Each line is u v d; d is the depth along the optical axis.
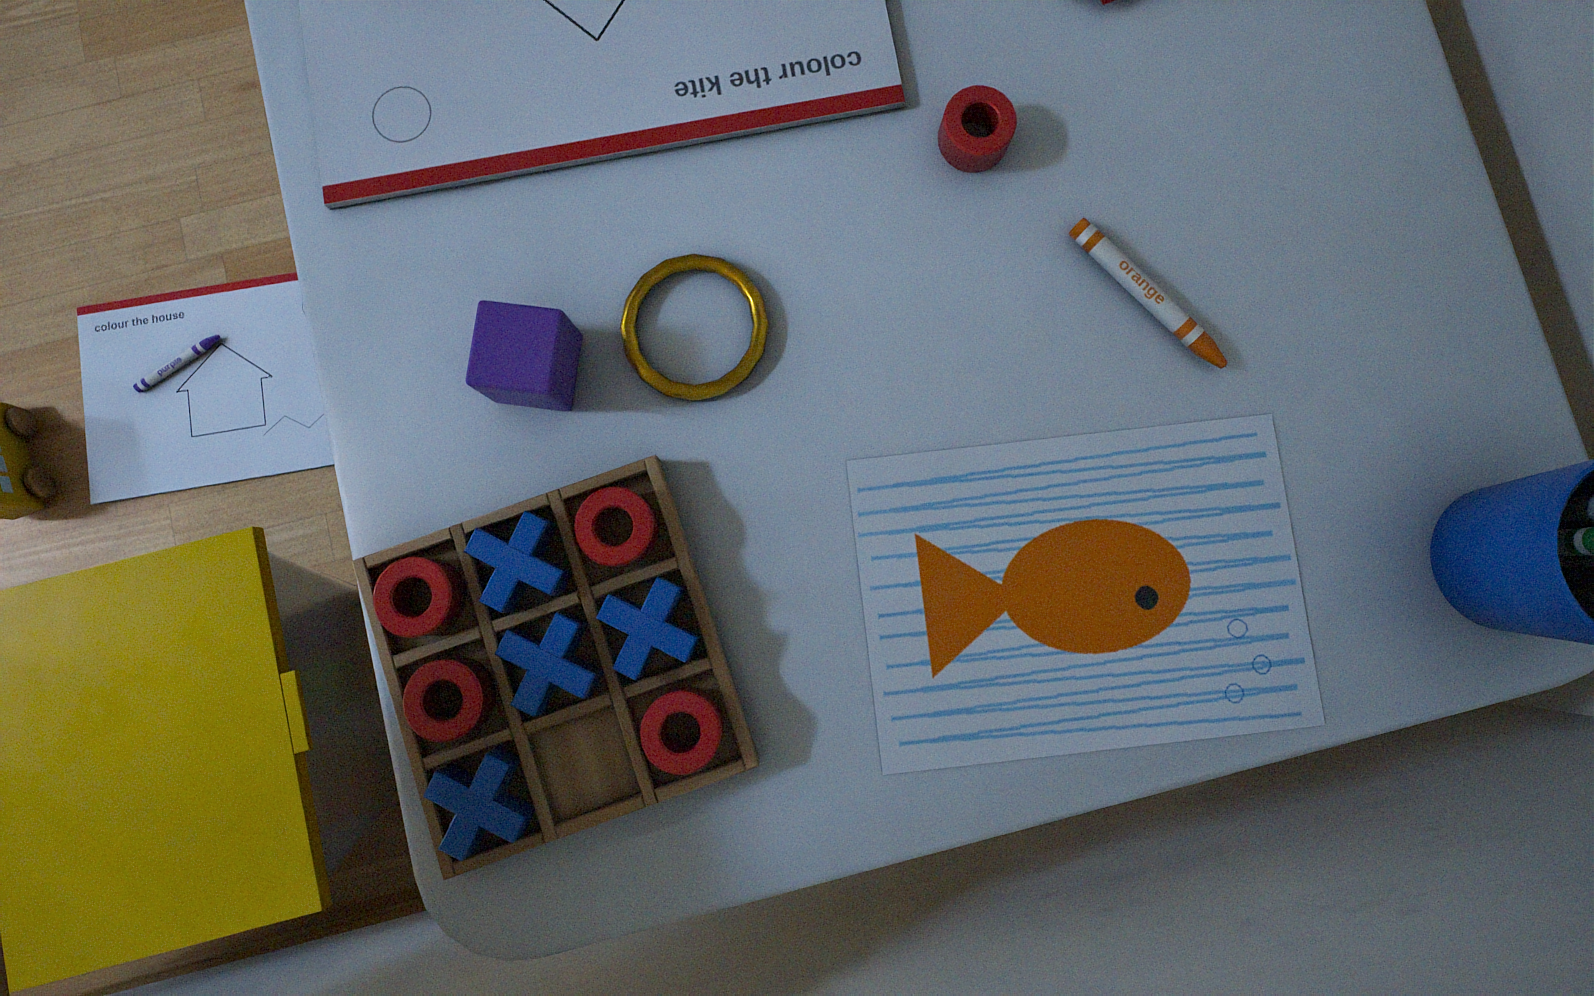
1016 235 0.443
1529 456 0.429
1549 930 0.318
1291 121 0.449
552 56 0.449
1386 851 0.411
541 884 0.410
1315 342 0.436
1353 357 0.435
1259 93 0.450
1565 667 0.418
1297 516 0.426
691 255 0.435
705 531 0.427
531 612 0.408
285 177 0.449
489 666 0.413
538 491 0.430
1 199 0.953
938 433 0.432
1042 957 0.395
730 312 0.439
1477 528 0.394
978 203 0.445
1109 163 0.447
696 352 0.437
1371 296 0.438
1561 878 0.350
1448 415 0.431
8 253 0.946
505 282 0.442
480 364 0.396
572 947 0.408
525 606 0.416
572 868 0.410
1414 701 0.416
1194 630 0.420
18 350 0.934
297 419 0.918
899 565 0.424
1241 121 0.449
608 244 0.444
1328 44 0.453
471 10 0.452
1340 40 0.453
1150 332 0.437
